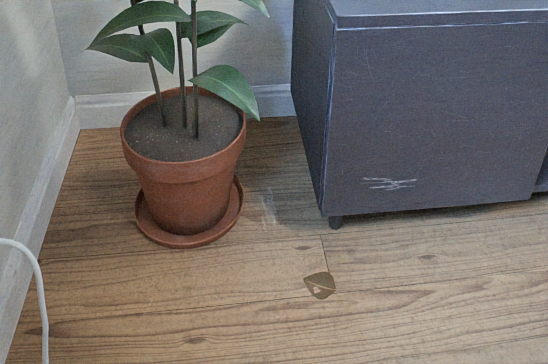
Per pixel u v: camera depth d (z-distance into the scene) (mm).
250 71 1333
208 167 930
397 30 802
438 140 920
